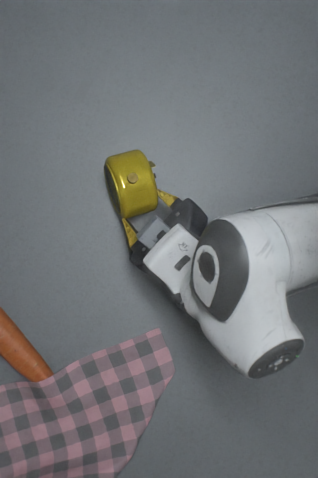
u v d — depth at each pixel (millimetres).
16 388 835
